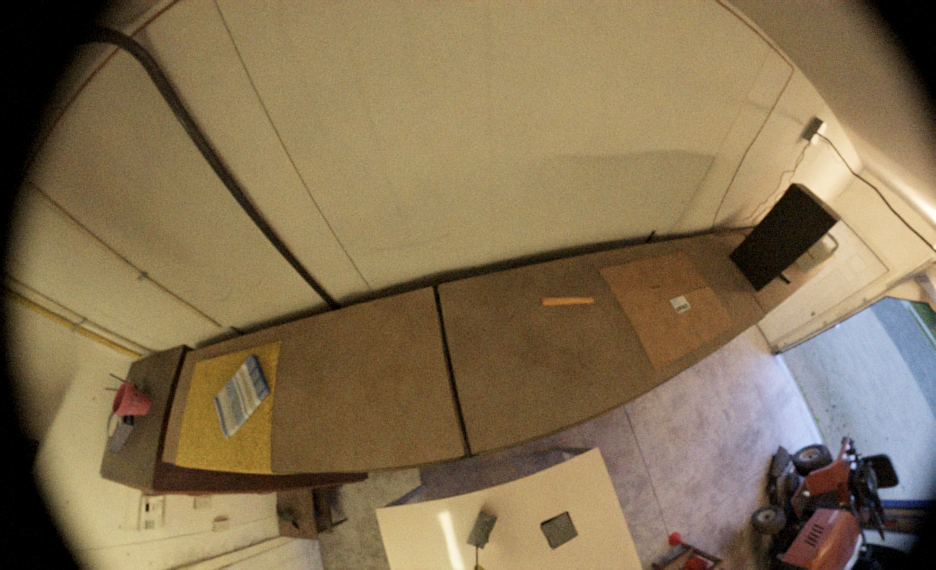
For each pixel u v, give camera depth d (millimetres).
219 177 245
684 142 459
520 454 1898
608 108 375
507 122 381
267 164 291
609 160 495
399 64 248
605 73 308
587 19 220
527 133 409
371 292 694
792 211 414
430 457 423
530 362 537
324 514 1259
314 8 136
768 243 537
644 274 671
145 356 487
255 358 516
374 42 208
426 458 421
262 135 247
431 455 425
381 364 537
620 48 263
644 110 380
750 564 841
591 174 526
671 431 1867
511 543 884
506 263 755
